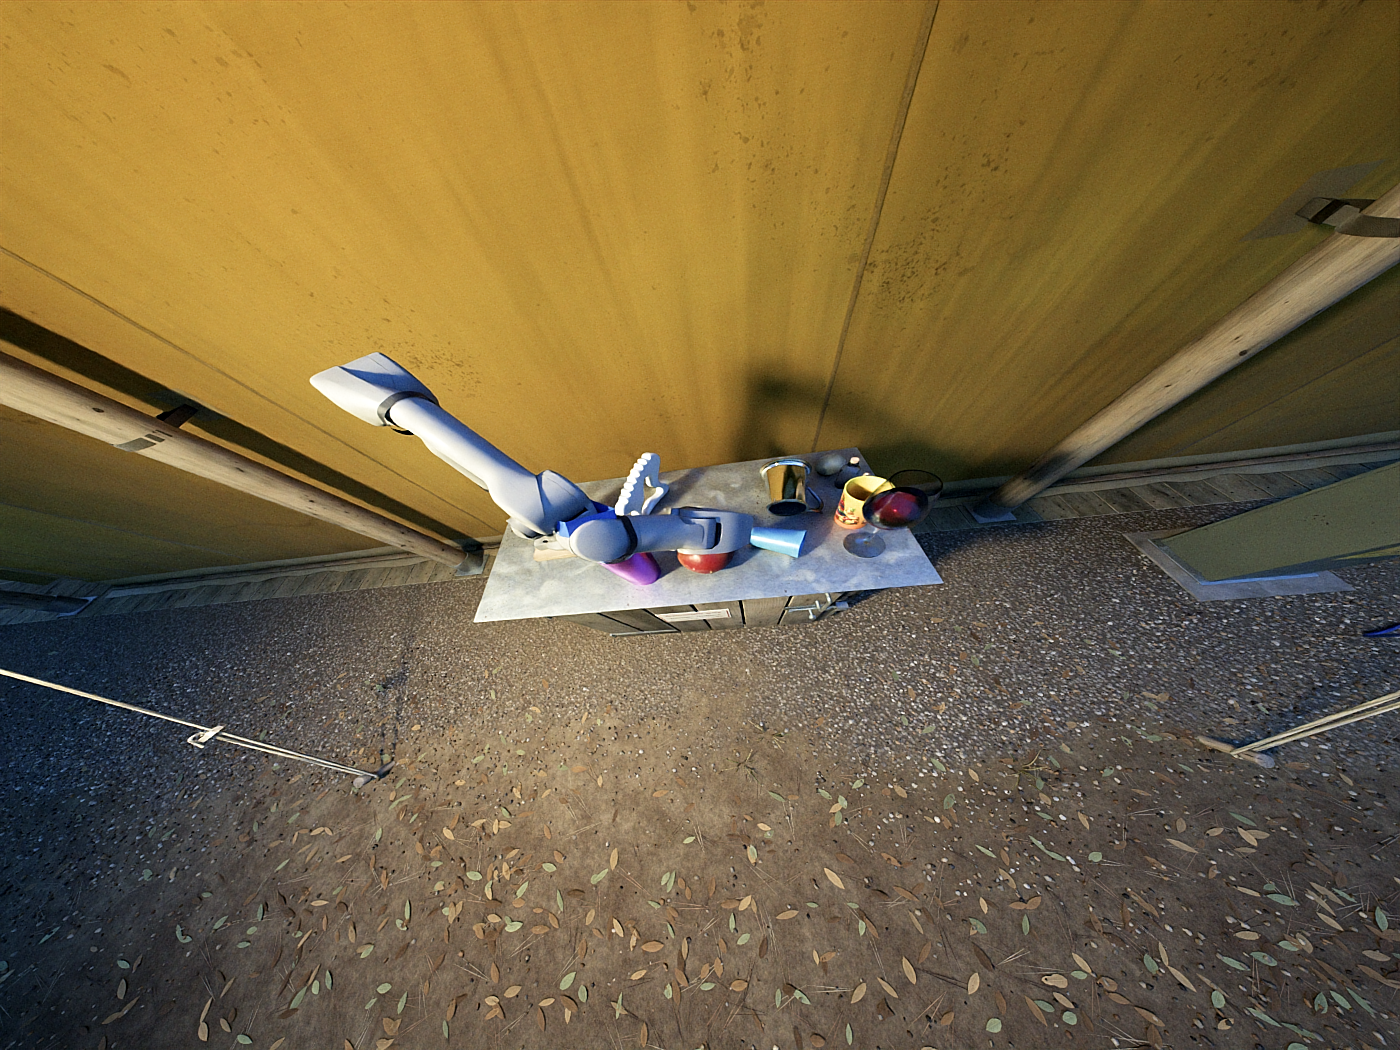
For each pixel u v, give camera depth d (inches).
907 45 16.55
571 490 12.63
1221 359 27.68
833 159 20.07
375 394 10.91
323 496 42.05
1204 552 44.17
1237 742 34.69
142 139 18.00
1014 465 52.91
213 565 72.82
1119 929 28.80
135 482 45.08
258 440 39.20
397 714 50.32
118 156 18.48
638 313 27.98
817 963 30.21
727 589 24.15
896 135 19.33
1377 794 31.15
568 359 31.59
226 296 25.16
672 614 34.66
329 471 45.22
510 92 17.26
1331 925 27.40
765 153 19.71
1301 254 26.43
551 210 21.63
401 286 25.19
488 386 33.91
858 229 23.32
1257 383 39.32
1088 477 56.71
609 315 27.99
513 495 11.98
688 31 15.91
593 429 40.47
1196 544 44.79
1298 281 23.08
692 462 47.59
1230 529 41.52
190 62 15.95
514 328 28.62
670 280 25.79
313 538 63.33
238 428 37.33
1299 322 24.59
